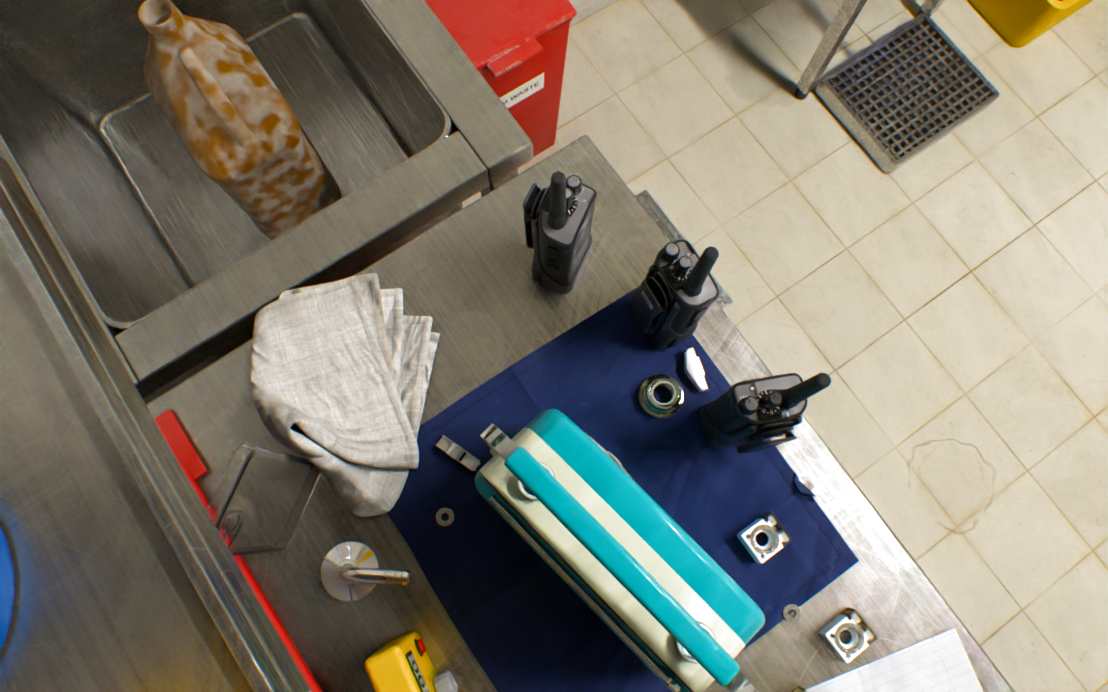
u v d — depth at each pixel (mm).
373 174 1011
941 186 1657
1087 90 1727
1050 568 1462
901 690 596
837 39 1476
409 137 950
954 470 1504
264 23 1052
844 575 617
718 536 622
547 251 580
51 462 272
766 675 597
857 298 1588
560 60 1332
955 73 1675
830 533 625
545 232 558
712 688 594
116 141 1013
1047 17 1624
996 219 1641
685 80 1704
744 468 636
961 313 1586
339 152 1017
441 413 641
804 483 635
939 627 609
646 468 634
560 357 655
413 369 644
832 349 1559
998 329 1579
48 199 706
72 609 260
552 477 429
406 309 663
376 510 604
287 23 1064
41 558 263
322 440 575
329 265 672
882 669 600
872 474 1498
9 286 287
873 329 1572
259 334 641
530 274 674
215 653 257
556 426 485
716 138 1670
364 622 599
